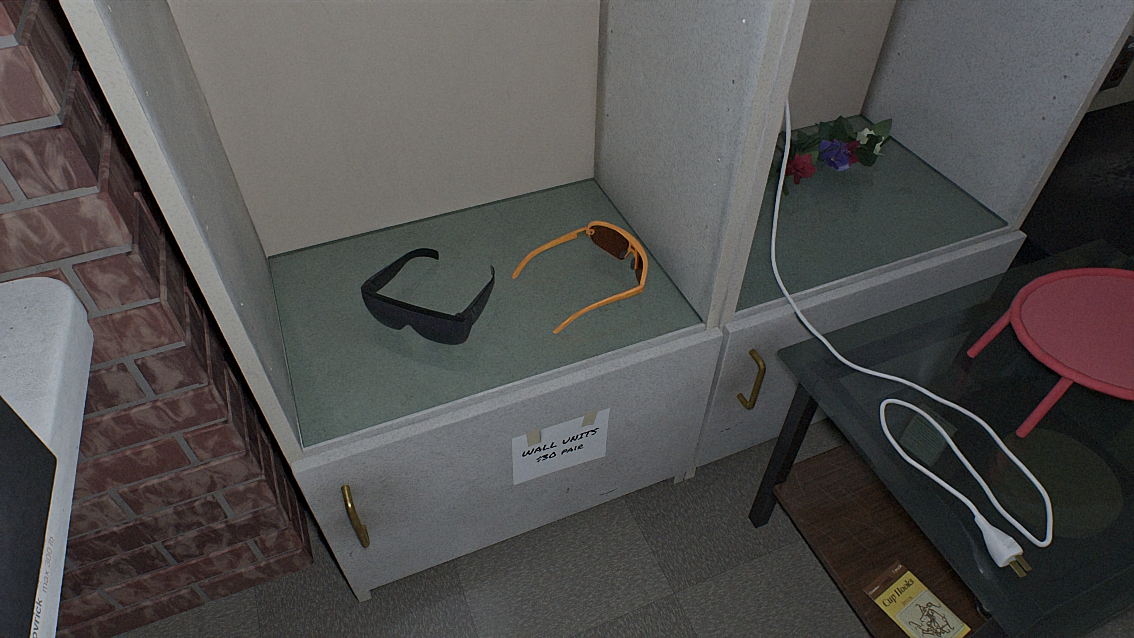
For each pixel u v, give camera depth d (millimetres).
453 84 978
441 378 888
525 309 974
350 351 920
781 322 983
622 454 1059
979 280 1133
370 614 1082
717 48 748
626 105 993
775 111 735
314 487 828
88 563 918
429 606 1091
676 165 905
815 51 1190
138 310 700
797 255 1054
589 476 1065
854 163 1224
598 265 1037
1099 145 1404
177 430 824
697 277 938
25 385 447
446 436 861
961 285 1120
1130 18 861
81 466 806
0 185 571
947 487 758
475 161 1077
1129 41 1466
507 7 934
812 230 1095
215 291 620
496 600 1098
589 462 1037
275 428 764
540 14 958
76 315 503
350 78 916
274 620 1074
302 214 1023
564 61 1021
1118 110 1503
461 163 1070
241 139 914
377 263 1040
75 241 628
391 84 943
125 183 682
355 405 859
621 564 1139
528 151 1102
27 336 477
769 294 995
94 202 611
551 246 1013
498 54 974
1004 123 1062
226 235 719
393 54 917
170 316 723
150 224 737
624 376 922
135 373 755
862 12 1172
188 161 621
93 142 620
